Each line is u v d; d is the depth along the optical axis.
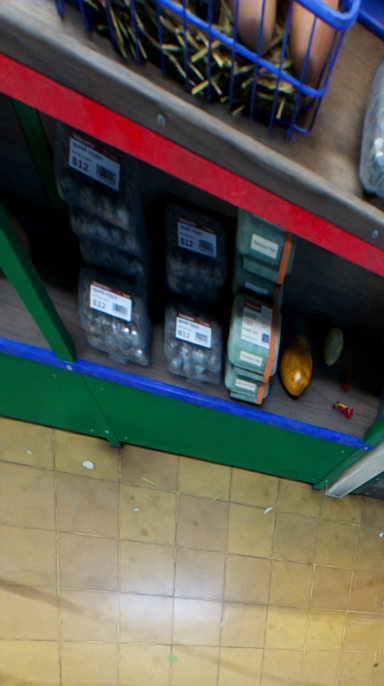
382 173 0.298
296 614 1.181
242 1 0.224
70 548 0.923
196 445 0.849
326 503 1.128
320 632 1.227
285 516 1.094
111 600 0.984
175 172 0.286
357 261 0.347
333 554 1.177
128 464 0.924
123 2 0.226
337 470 0.925
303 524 1.119
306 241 0.530
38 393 0.672
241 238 0.450
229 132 0.261
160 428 0.775
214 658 1.121
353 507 1.162
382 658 1.341
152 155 0.276
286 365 0.619
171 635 1.060
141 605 1.013
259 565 1.101
